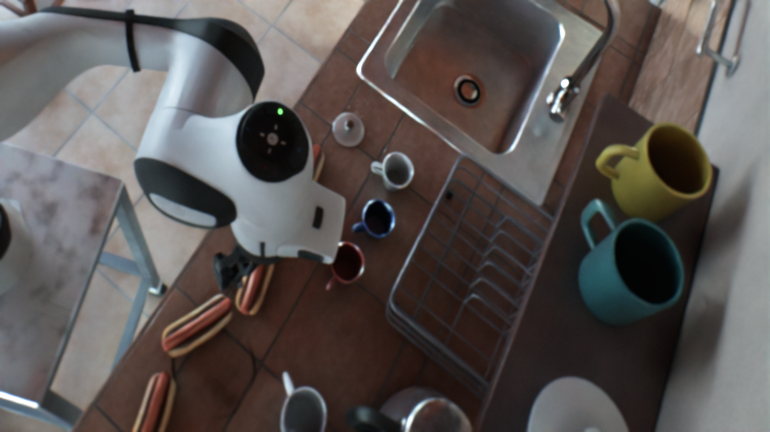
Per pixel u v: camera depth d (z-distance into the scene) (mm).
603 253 711
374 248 1259
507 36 1719
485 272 1264
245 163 584
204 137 611
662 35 1509
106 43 690
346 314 1193
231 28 687
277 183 587
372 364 1157
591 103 1484
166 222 2118
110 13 697
